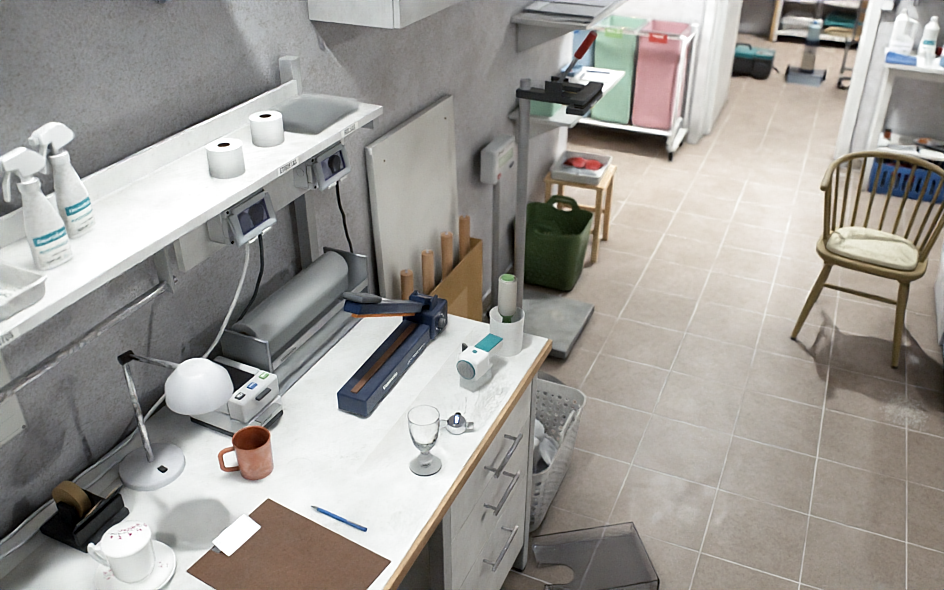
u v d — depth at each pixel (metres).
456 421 1.911
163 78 1.791
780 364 3.667
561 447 2.733
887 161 5.482
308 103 2.111
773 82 7.348
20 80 1.470
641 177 5.462
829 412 3.378
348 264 2.321
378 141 2.690
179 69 1.829
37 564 1.571
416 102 2.916
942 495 2.968
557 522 2.860
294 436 1.903
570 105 2.657
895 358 3.623
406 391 2.051
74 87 1.581
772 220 4.923
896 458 3.139
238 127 1.949
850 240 3.651
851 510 2.906
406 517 1.691
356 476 1.793
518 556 2.639
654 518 2.876
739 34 8.855
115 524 1.650
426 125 2.959
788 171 5.577
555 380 3.526
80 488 1.621
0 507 1.626
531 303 3.969
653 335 3.860
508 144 3.541
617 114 5.714
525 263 4.177
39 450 1.689
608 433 3.264
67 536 1.608
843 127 5.529
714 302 4.116
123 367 1.656
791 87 7.227
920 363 3.675
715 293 4.191
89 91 1.616
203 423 1.914
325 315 2.148
